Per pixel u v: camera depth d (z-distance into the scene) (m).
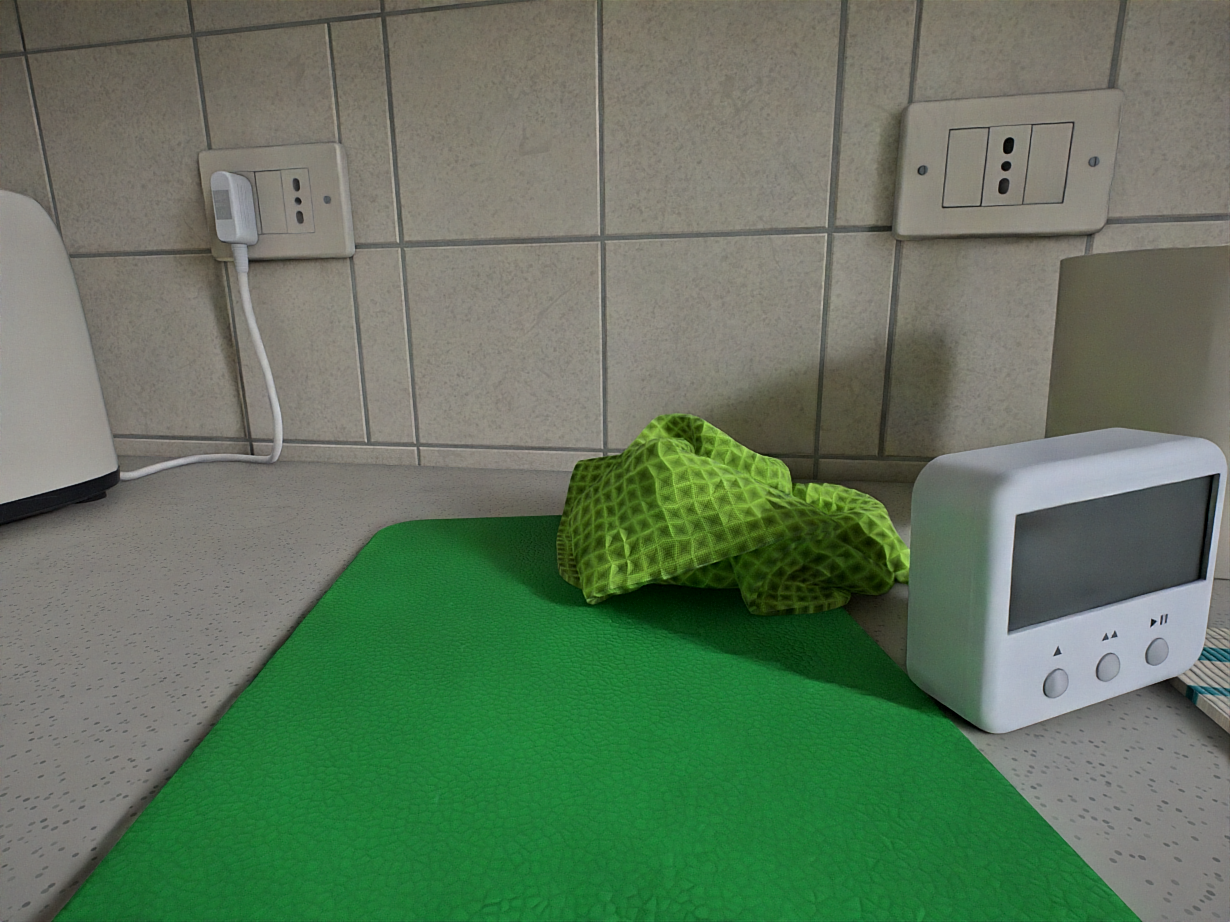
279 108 0.464
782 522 0.227
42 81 0.495
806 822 0.142
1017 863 0.131
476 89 0.436
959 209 0.389
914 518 0.183
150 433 0.548
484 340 0.474
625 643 0.220
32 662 0.221
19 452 0.361
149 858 0.135
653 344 0.451
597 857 0.134
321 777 0.158
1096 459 0.170
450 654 0.214
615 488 0.255
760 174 0.414
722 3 0.397
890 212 0.405
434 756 0.165
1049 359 0.406
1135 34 0.362
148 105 0.483
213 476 0.475
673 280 0.439
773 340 0.435
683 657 0.211
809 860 0.132
